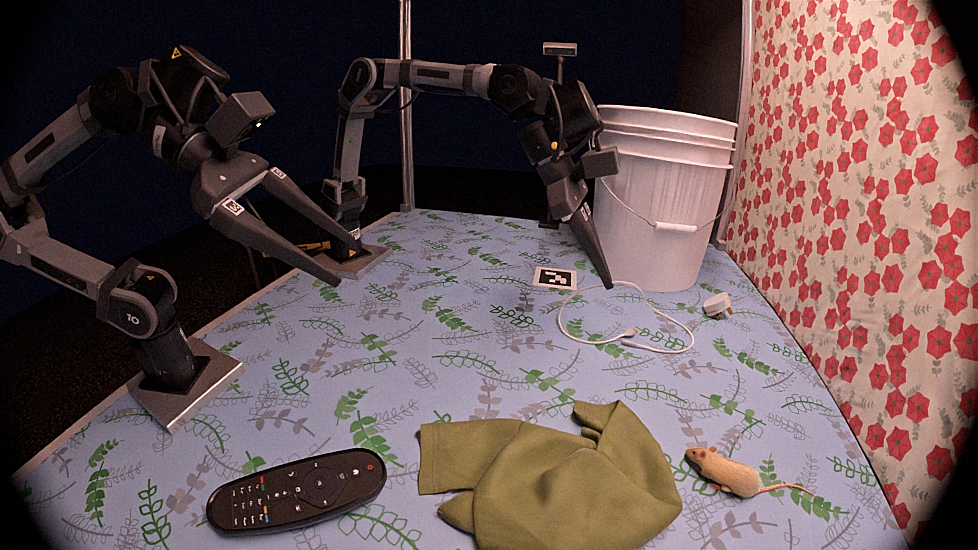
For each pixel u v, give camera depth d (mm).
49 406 949
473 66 457
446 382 437
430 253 823
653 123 537
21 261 199
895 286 252
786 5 462
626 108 559
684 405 384
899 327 236
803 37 432
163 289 334
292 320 549
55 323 1605
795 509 216
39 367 1153
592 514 238
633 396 407
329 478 272
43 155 184
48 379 1105
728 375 424
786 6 463
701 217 586
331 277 331
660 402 393
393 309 595
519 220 1068
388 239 906
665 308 601
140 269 328
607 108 613
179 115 244
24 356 1174
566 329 548
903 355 220
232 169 298
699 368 445
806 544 177
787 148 557
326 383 421
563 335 533
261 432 333
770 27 553
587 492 254
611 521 232
